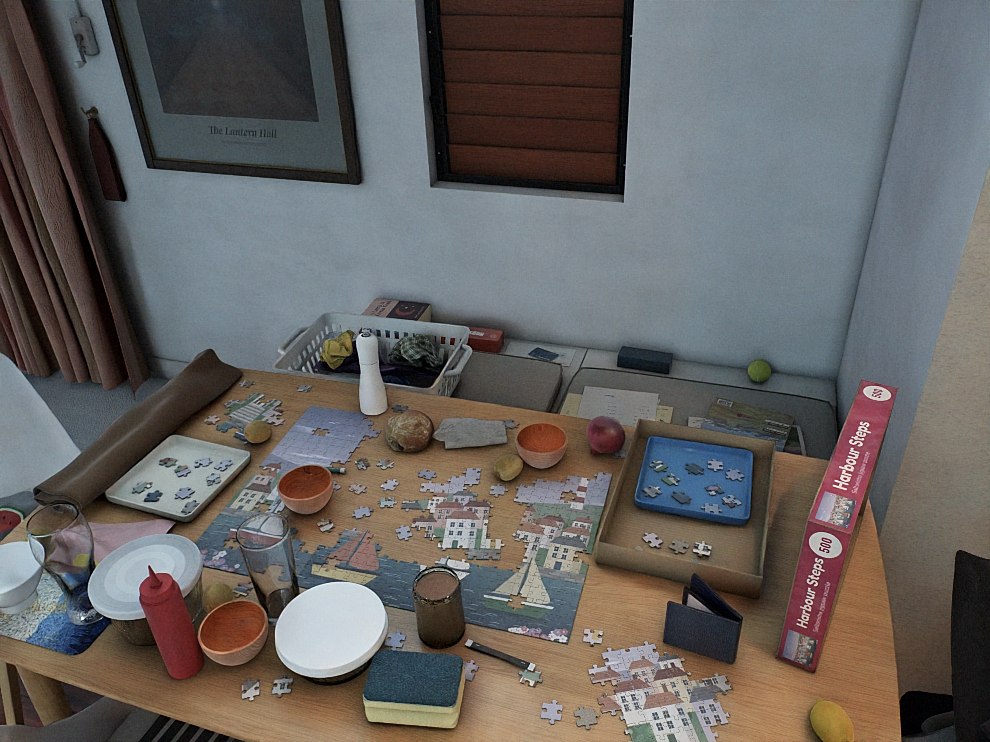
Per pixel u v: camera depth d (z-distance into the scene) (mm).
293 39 2361
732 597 1279
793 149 2105
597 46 2204
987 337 1237
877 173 2072
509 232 2487
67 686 2063
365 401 1721
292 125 2510
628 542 1385
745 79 2054
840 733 1033
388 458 1611
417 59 2293
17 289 3090
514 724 1105
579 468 1563
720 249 2306
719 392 2290
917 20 1868
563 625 1242
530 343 2651
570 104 2306
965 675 1035
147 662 1215
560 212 2400
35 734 1341
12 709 1819
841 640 1202
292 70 2414
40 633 1265
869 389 1278
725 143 2151
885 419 1209
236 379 1868
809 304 2309
